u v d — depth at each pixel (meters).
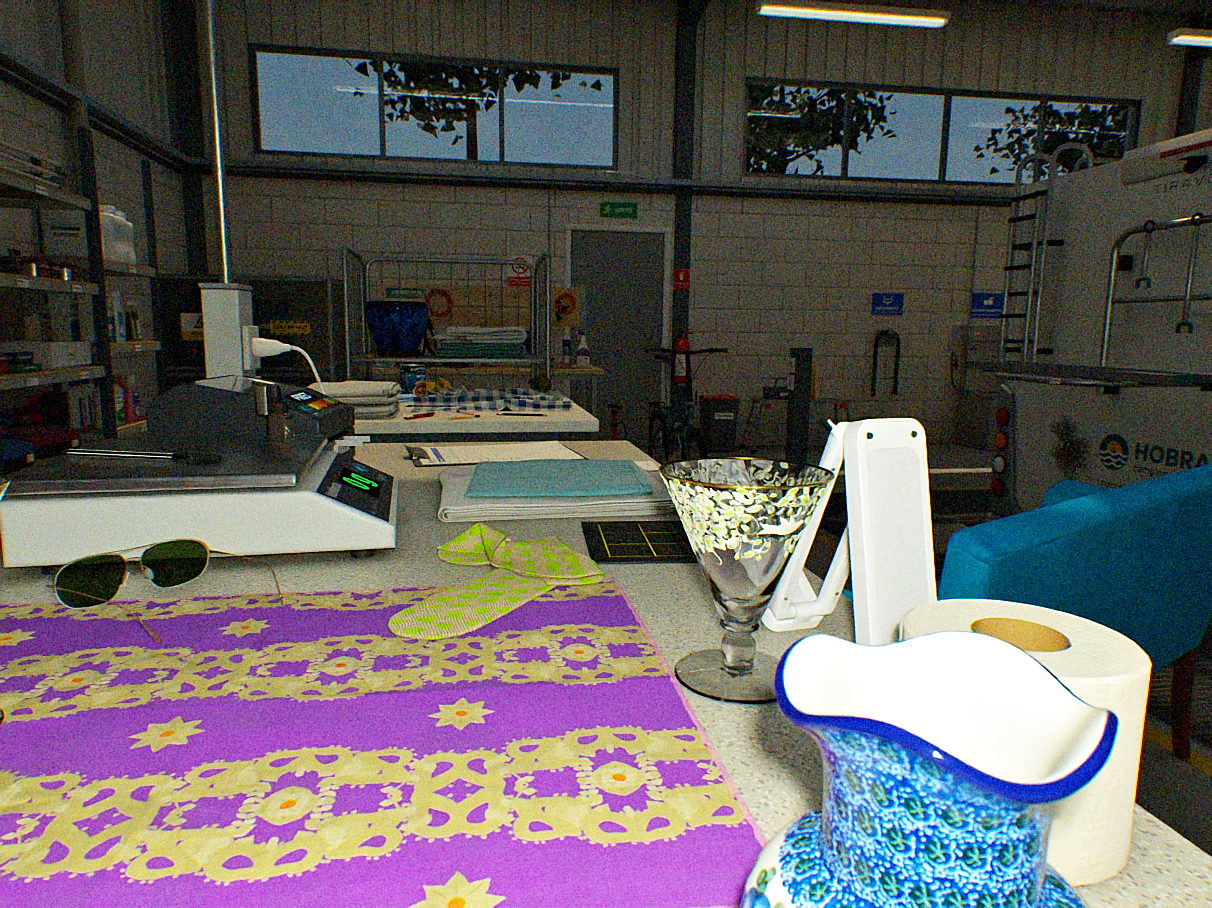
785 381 8.035
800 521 0.523
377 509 0.882
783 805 0.421
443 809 0.412
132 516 0.787
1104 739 0.220
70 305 4.077
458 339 3.288
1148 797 2.030
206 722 0.499
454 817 0.405
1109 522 1.508
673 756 0.465
